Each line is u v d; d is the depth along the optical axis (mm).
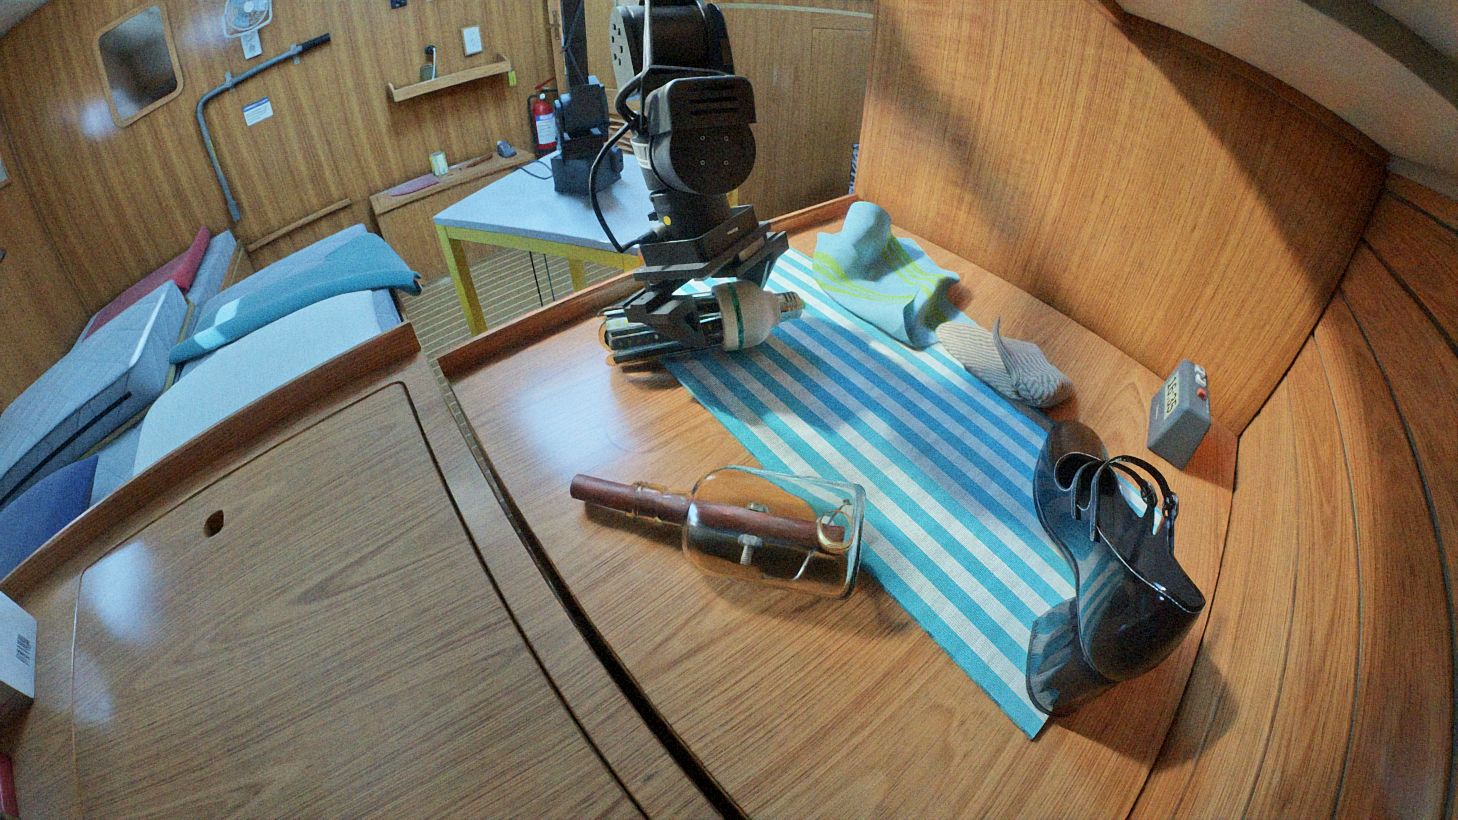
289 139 1513
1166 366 403
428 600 299
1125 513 262
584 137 776
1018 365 415
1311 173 181
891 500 323
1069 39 332
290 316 651
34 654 173
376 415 429
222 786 175
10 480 405
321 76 1451
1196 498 297
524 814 205
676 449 368
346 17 1363
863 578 288
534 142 2193
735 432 372
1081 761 183
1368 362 129
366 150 1777
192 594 276
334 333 620
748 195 1920
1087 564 207
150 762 165
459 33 1714
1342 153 142
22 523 313
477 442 422
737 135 282
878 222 544
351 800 195
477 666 268
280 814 175
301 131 1530
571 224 742
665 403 402
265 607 280
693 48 298
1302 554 146
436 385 457
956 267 562
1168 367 401
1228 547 256
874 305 457
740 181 296
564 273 2060
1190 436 300
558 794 215
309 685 244
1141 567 210
